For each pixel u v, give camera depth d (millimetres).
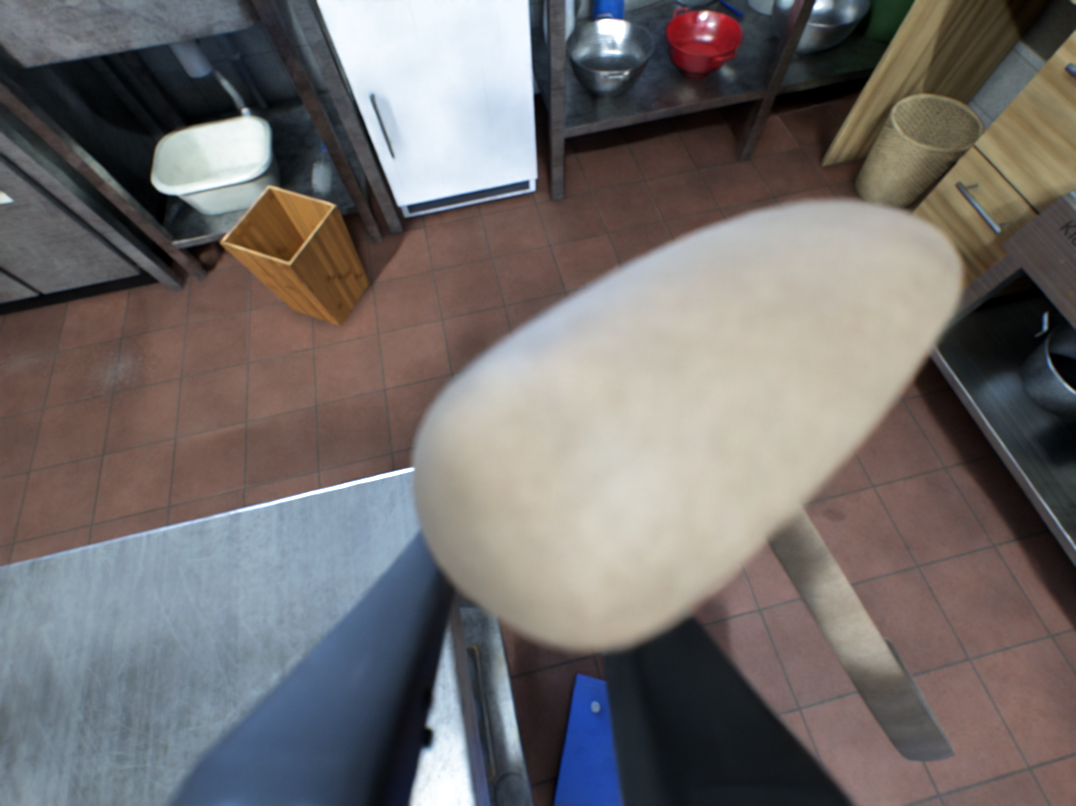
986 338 1136
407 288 1477
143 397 1351
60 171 1146
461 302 1446
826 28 1347
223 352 1404
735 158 1658
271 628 272
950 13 1231
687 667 57
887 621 1039
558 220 1570
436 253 1532
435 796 237
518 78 1229
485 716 796
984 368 1104
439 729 248
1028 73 1356
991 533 1106
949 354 1122
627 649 63
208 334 1434
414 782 56
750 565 1098
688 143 1700
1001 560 1081
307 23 1013
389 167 1367
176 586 284
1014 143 1041
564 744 959
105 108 1411
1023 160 1031
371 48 1091
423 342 1391
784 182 1601
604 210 1581
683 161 1663
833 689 990
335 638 56
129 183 1437
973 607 1043
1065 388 977
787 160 1644
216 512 1202
